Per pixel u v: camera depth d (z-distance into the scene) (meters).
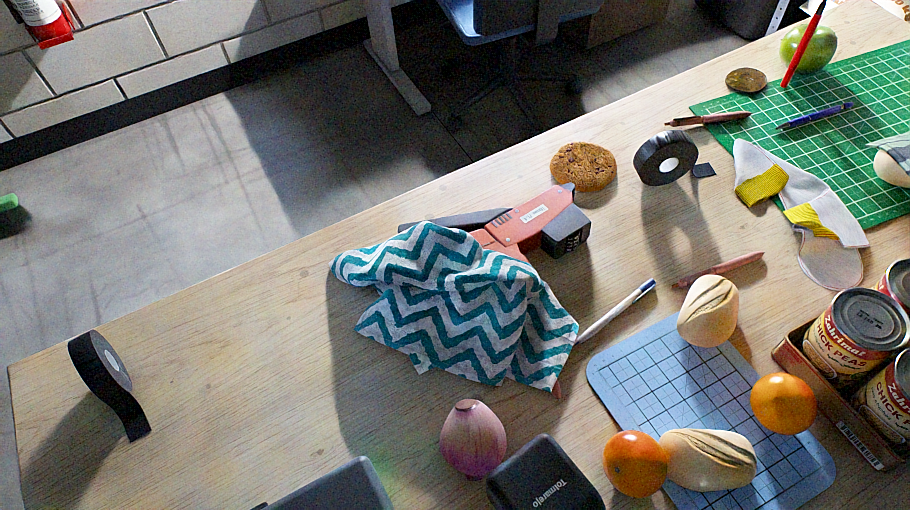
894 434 0.610
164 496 0.655
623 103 0.985
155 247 2.003
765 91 0.983
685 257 0.806
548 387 0.693
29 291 1.922
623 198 0.869
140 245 2.010
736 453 0.611
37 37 1.904
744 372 0.707
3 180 2.212
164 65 2.268
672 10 2.643
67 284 1.931
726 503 0.625
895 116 0.938
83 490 0.662
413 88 2.353
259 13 2.305
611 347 0.732
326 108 2.366
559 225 0.795
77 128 2.272
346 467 0.496
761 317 0.750
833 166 0.884
